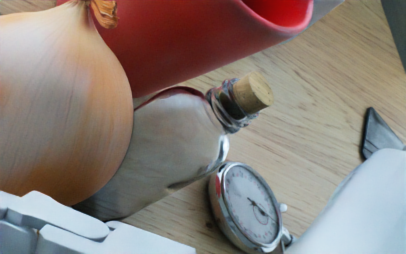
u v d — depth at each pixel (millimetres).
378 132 598
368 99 632
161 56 350
